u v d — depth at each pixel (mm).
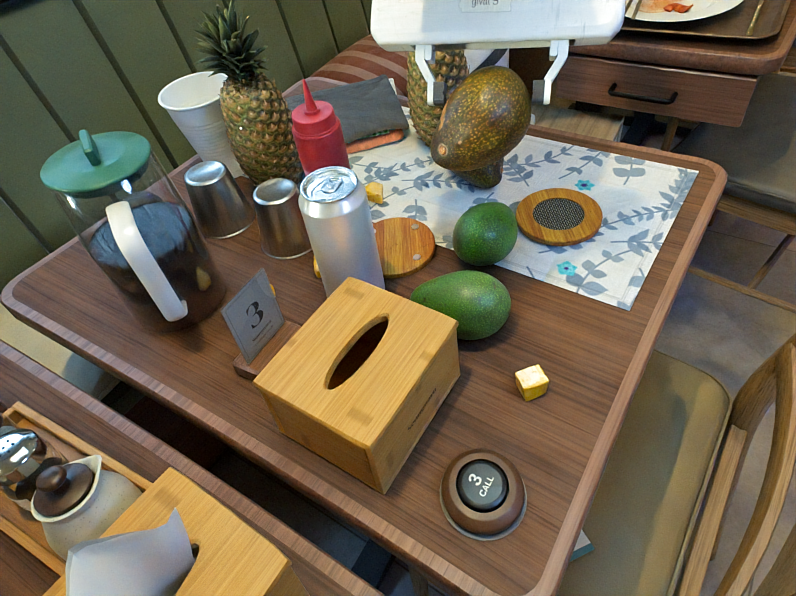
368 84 928
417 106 770
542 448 503
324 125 603
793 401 659
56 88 1072
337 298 539
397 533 467
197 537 400
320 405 460
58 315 683
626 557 695
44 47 1046
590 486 477
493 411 532
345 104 892
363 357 583
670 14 1025
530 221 692
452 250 688
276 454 527
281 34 1446
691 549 735
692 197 707
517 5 464
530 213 703
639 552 698
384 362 482
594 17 454
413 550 457
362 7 1679
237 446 543
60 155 545
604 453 495
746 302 1496
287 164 750
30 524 504
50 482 419
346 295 541
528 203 716
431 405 519
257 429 547
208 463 1236
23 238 1083
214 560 388
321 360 491
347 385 470
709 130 1255
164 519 412
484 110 467
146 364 617
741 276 1556
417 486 491
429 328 502
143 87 1195
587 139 816
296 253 707
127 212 517
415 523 471
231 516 407
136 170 525
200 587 378
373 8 487
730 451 813
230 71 681
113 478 463
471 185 771
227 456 1346
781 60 913
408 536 465
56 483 421
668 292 609
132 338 645
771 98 1310
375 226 723
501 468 478
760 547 562
